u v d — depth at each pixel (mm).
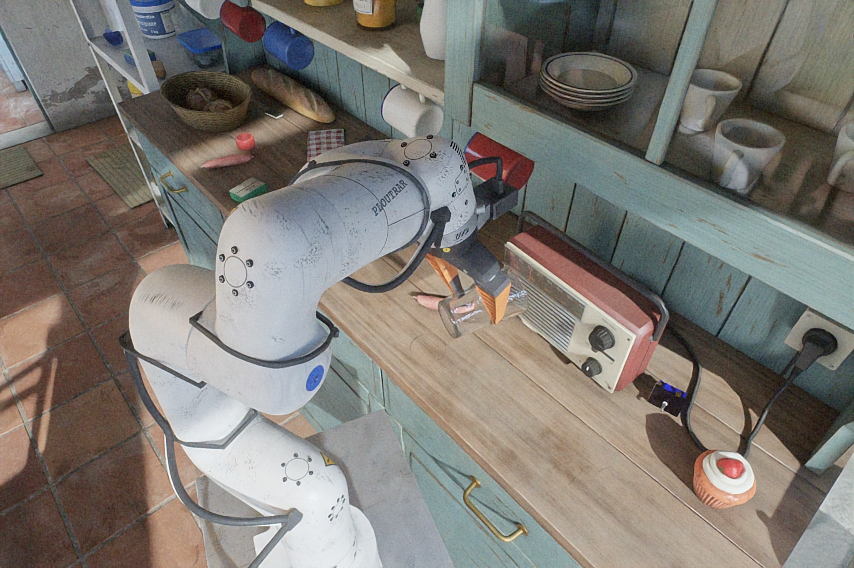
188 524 1594
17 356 2034
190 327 395
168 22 1970
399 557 731
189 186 1436
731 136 600
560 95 713
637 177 567
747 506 743
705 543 708
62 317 2174
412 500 786
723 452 727
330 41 924
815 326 764
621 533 717
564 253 880
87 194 2773
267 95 1622
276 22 1201
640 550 702
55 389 1930
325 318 425
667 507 742
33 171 2903
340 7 1017
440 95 775
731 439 815
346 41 899
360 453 839
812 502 747
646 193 568
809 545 1035
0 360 2025
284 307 351
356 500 786
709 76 684
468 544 1085
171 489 1669
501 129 684
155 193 2477
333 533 557
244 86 1514
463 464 892
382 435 861
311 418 1662
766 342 885
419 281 1056
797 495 754
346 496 554
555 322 893
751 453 798
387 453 839
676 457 794
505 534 910
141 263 2401
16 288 2291
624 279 783
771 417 841
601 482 767
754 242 505
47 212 2665
